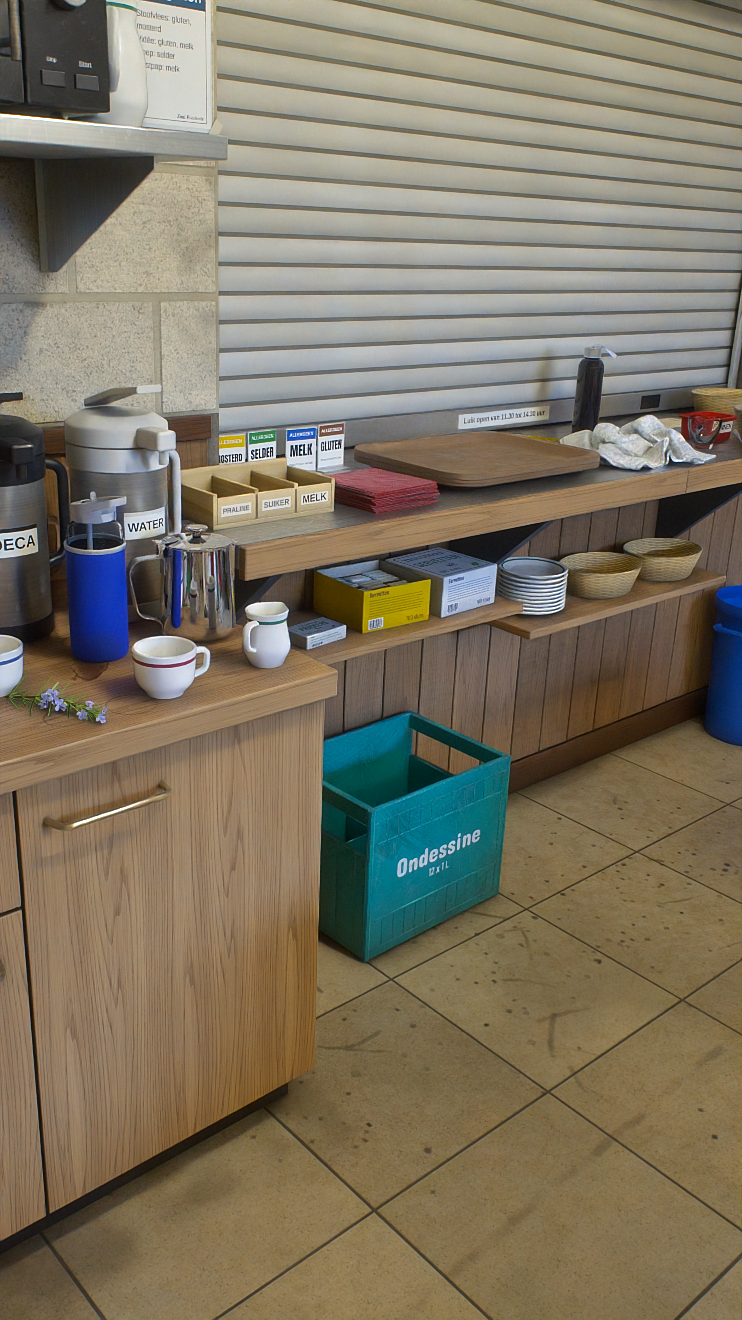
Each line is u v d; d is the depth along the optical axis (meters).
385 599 2.215
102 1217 1.677
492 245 2.711
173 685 1.441
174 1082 1.640
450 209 2.586
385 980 2.233
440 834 2.323
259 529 1.889
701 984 2.262
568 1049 2.065
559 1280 1.608
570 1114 1.913
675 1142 1.863
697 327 3.352
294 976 1.747
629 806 2.959
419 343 2.648
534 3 2.573
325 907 2.334
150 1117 1.628
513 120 2.636
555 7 2.618
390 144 2.421
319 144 2.306
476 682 2.773
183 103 1.844
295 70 2.219
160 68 1.801
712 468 2.599
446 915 2.417
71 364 1.850
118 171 1.569
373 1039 2.069
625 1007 2.185
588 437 2.674
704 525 3.253
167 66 1.808
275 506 1.938
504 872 2.629
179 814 1.499
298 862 1.678
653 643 3.256
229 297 2.272
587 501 2.324
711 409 3.244
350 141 2.352
